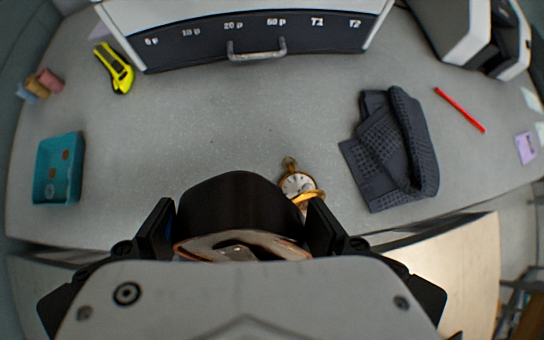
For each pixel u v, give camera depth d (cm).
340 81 28.8
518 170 27.2
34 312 15.9
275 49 27.0
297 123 26.9
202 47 24.3
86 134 25.6
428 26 31.1
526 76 36.9
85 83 27.9
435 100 29.3
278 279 5.1
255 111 27.1
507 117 30.3
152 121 26.3
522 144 28.5
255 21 21.6
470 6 19.3
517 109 31.6
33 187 20.2
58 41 31.3
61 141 23.5
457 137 27.8
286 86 28.2
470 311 19.3
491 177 26.4
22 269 17.6
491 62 28.9
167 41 21.8
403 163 23.2
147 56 23.3
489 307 19.1
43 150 22.7
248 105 27.3
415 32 33.5
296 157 25.8
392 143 23.7
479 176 26.3
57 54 30.1
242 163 25.4
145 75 28.2
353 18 21.9
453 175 26.1
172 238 10.7
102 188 23.8
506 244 108.5
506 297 95.8
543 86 32.1
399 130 24.4
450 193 25.4
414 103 26.7
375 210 23.4
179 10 18.1
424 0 29.3
